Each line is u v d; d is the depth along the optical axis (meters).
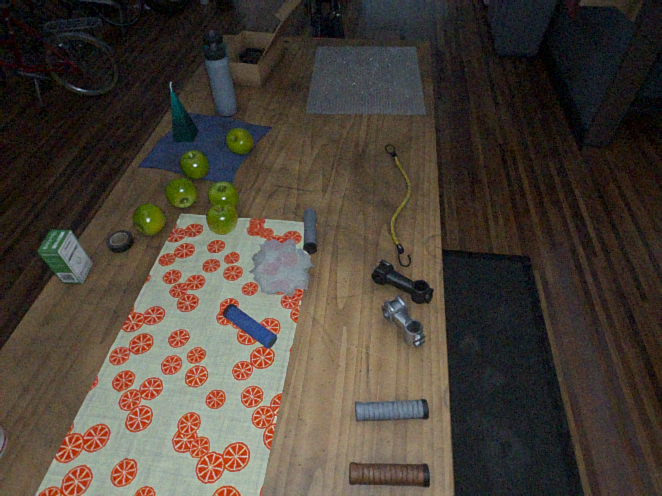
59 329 0.911
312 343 0.874
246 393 0.807
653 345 1.789
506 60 3.481
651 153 2.636
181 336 0.891
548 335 1.831
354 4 4.356
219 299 0.949
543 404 1.634
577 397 1.653
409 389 0.806
